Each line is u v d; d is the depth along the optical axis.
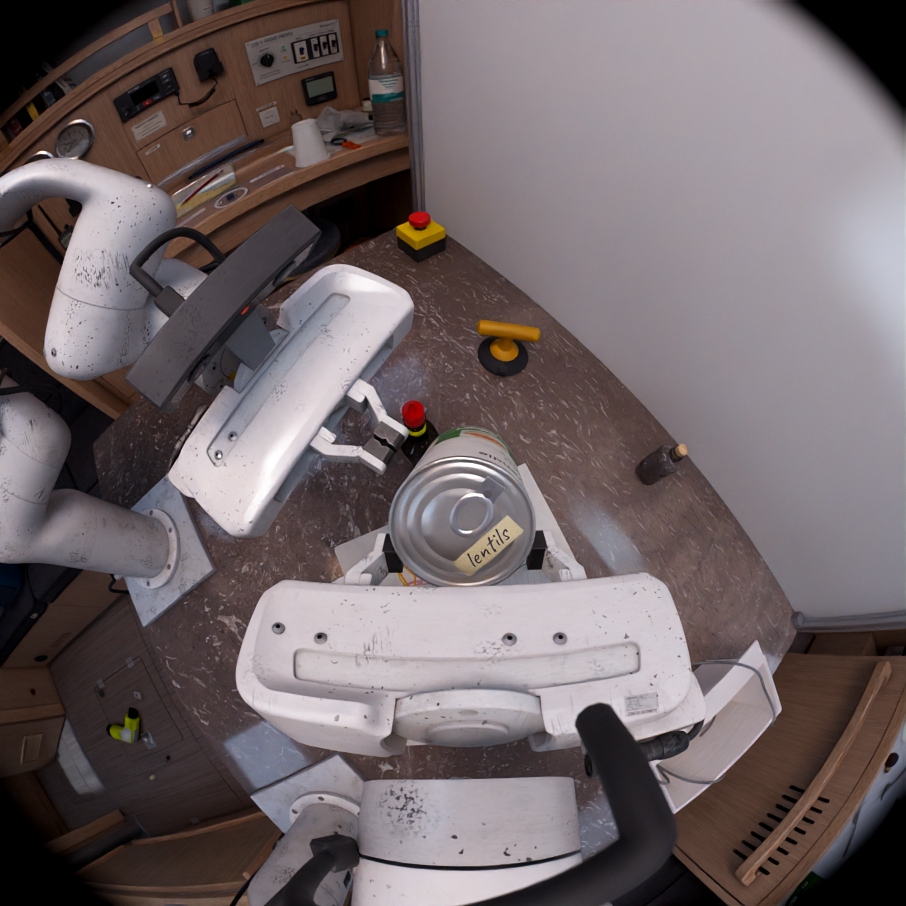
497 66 0.274
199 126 0.573
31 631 0.631
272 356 0.210
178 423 0.500
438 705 0.098
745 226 0.219
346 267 0.228
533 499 0.466
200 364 0.139
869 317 0.150
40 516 0.190
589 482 0.475
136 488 0.458
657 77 0.168
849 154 0.080
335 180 0.694
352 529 0.450
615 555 0.440
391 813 0.065
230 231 0.630
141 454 0.479
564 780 0.076
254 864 0.288
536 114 0.306
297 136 0.560
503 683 0.117
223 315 0.138
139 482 0.462
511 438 0.496
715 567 0.429
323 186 0.689
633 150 0.258
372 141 0.683
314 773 0.317
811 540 0.323
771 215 0.188
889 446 0.174
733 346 0.320
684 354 0.393
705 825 0.340
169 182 0.658
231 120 0.625
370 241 0.644
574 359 0.545
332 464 0.479
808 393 0.255
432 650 0.129
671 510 0.461
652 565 0.434
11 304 0.306
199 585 0.412
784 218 0.178
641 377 0.488
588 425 0.505
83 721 0.763
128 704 0.860
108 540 0.287
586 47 0.186
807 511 0.316
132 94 0.330
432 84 0.363
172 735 0.845
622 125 0.242
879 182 0.071
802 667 0.517
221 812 0.733
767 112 0.117
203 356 0.138
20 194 0.057
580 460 0.486
